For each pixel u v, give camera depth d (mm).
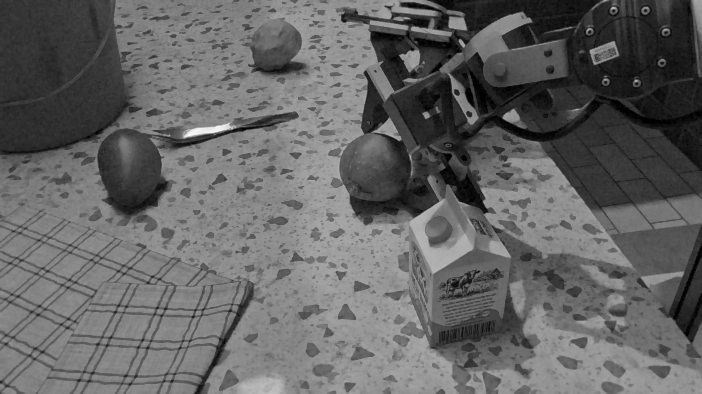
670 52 395
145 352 517
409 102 438
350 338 521
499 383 480
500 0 2268
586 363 490
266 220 645
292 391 484
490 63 445
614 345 502
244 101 841
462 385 480
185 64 937
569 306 536
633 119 448
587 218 623
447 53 621
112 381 496
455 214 479
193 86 881
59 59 707
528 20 465
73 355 518
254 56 890
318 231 628
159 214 661
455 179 572
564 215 628
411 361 500
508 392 473
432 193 575
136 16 1094
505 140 737
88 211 671
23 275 597
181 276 586
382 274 577
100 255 614
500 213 635
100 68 760
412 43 651
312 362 504
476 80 485
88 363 511
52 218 663
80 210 673
